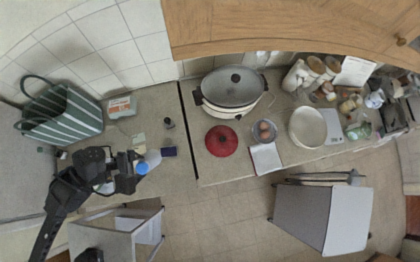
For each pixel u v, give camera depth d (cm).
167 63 65.8
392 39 18.4
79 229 76.7
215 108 65.3
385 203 157.8
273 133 74.4
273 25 21.1
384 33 17.7
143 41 49.8
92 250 72.7
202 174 74.0
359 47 24.7
